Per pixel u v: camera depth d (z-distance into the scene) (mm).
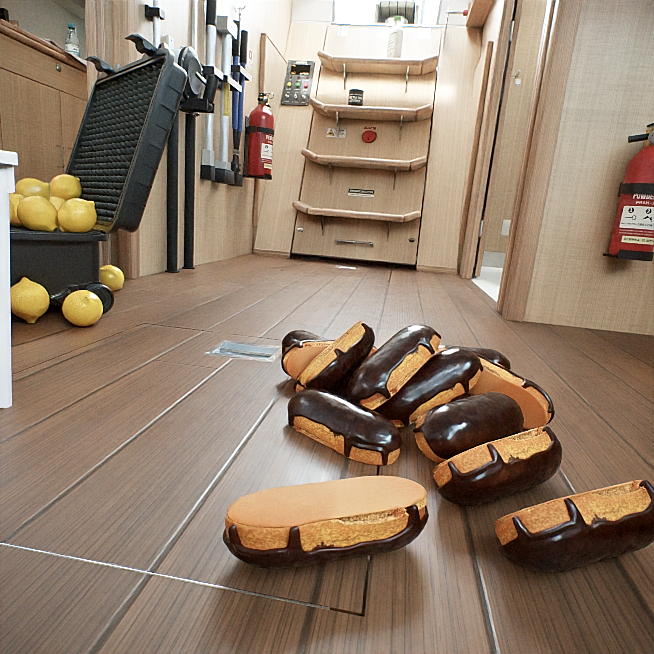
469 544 330
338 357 518
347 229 2307
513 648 251
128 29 1170
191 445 433
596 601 288
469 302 1410
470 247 2017
